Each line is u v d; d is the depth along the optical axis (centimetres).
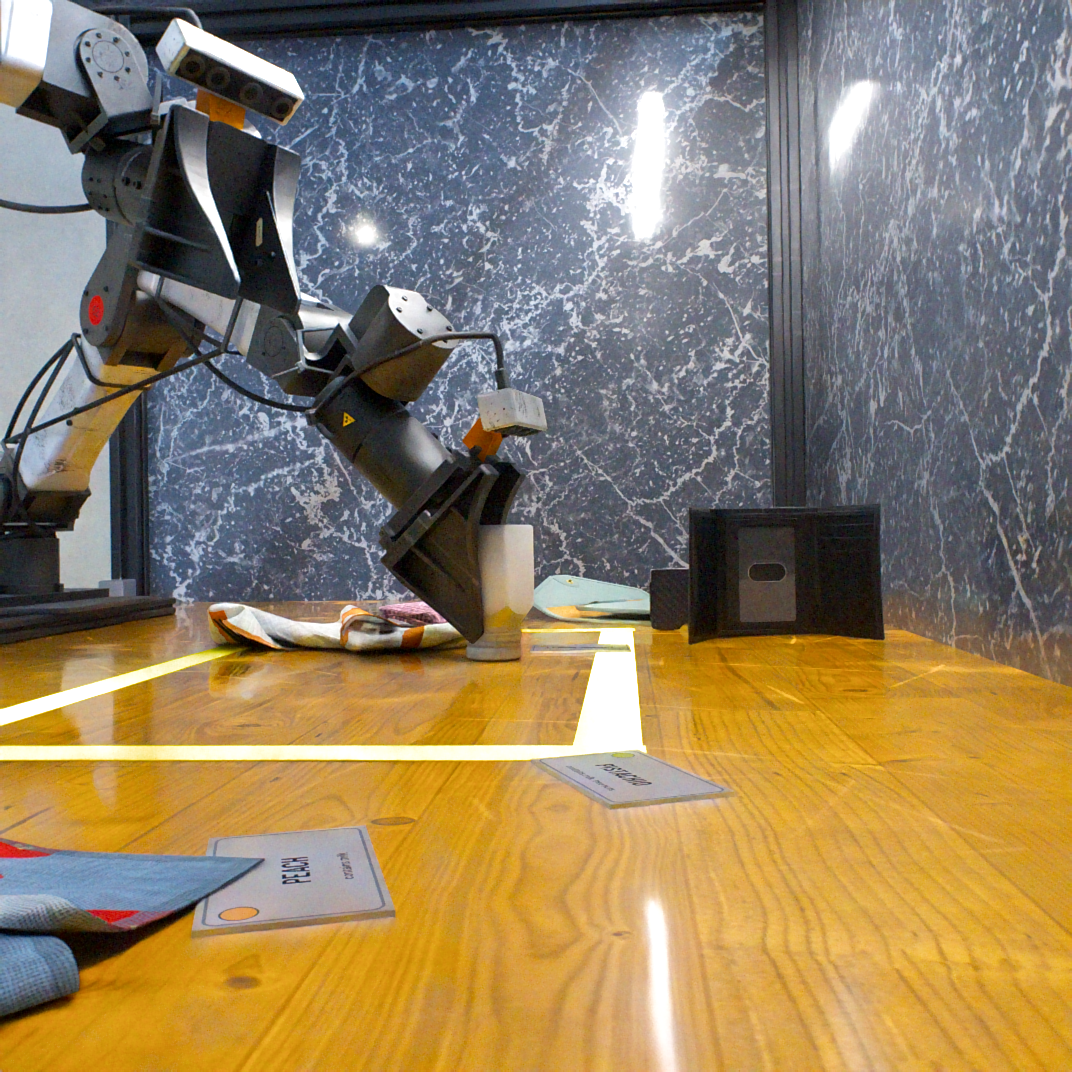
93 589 117.3
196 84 65.2
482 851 29.4
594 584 122.6
